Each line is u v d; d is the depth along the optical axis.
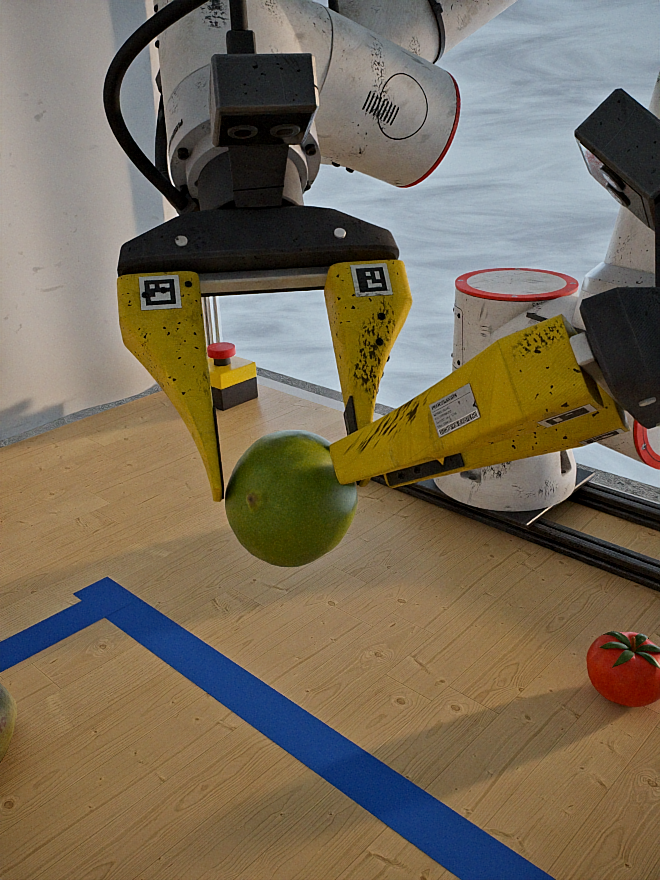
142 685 0.639
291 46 0.432
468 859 0.491
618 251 0.659
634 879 0.476
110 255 1.115
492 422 0.281
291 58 0.329
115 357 1.164
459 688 0.624
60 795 0.545
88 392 1.157
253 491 0.343
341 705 0.612
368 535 0.829
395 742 0.577
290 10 0.443
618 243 0.661
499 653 0.659
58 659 0.670
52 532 0.855
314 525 0.345
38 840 0.514
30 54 0.976
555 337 0.265
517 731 0.583
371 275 0.393
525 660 0.651
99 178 1.073
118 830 0.518
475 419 0.287
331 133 0.487
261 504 0.341
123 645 0.684
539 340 0.268
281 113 0.333
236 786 0.547
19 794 0.547
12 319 1.040
